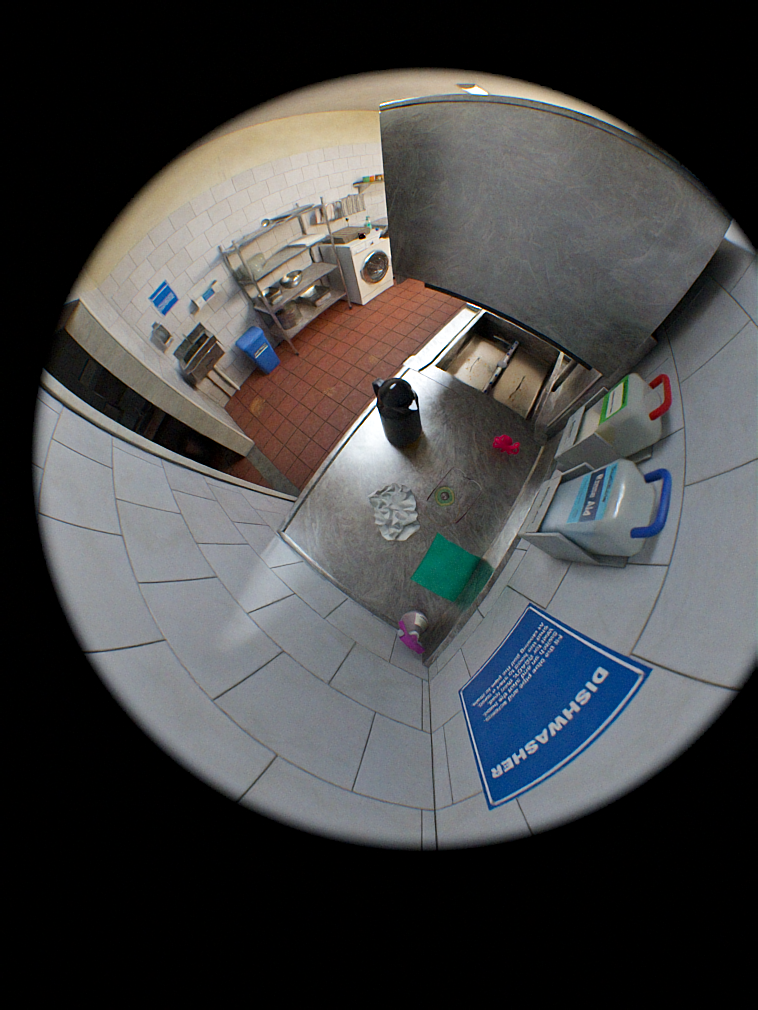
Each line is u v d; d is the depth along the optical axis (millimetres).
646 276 170
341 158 731
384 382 593
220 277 1012
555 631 232
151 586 126
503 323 1083
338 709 197
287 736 92
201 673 93
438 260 422
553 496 341
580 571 279
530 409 1020
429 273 473
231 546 424
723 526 72
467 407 883
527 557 487
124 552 105
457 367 1111
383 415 633
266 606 344
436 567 702
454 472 805
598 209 127
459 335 1008
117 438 195
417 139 113
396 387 573
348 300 2185
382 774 84
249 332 1602
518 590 420
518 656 254
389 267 2176
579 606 228
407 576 698
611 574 211
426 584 685
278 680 187
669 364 236
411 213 316
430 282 500
